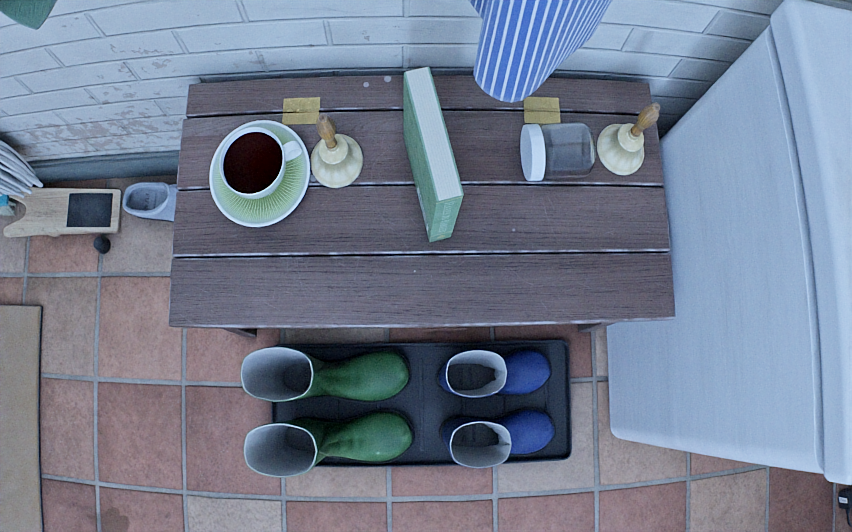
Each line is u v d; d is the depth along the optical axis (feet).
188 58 3.042
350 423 4.096
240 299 2.970
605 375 4.461
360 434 4.077
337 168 2.986
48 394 4.287
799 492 4.309
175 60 3.048
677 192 3.137
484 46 2.029
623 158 3.067
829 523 4.259
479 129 3.167
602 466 4.329
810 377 1.927
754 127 2.314
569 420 4.300
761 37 2.200
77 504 4.134
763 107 2.230
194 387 4.346
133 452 4.239
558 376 4.430
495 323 2.989
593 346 4.504
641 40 2.953
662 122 3.946
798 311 2.024
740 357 2.465
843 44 1.934
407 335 4.471
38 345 4.314
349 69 3.275
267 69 3.227
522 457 4.314
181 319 2.942
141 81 3.231
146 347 4.390
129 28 2.696
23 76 2.977
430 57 3.172
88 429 4.254
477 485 4.289
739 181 2.470
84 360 4.352
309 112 3.155
